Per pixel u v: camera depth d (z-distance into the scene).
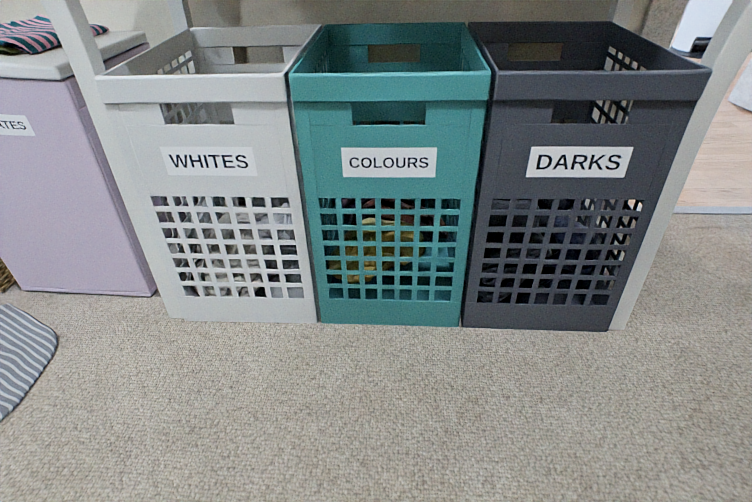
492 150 0.694
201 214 1.057
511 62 0.953
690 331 0.897
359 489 0.668
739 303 0.958
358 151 0.707
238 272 0.871
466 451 0.711
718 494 0.655
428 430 0.741
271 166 0.733
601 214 0.747
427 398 0.790
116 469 0.701
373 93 0.648
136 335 0.931
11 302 1.023
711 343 0.871
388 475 0.684
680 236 1.158
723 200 1.295
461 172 0.718
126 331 0.940
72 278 1.005
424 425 0.749
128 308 0.997
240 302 0.918
